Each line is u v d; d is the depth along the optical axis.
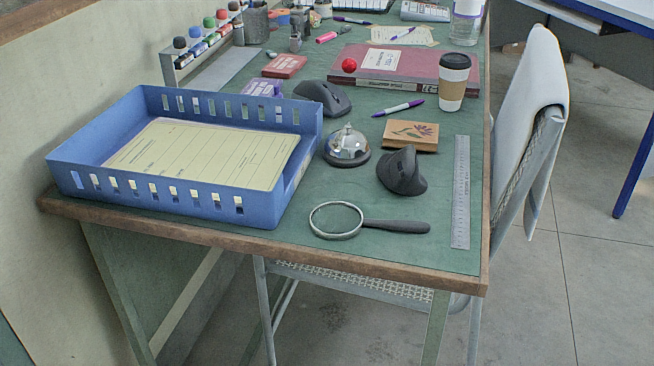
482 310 1.520
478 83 1.044
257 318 1.505
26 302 0.781
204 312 1.467
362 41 1.322
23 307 0.776
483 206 0.736
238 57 1.226
